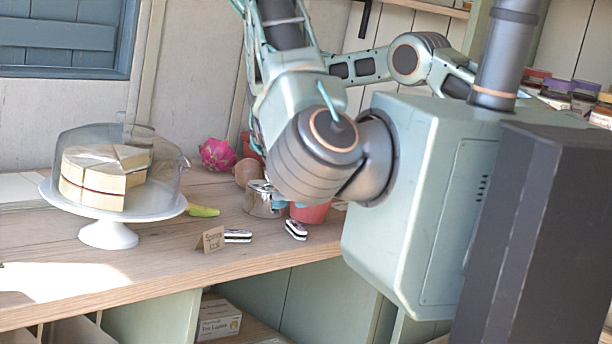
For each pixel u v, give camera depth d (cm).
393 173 96.3
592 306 94.7
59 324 157.1
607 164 88.0
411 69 135.3
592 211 89.3
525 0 98.9
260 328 205.4
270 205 164.2
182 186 176.9
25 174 157.4
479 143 93.8
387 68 140.8
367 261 100.7
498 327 89.6
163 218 129.9
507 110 102.9
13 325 109.4
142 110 184.6
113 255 132.0
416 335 189.9
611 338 149.3
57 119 169.7
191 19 187.8
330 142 91.6
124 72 179.2
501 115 100.5
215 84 199.8
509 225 87.5
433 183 92.7
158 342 145.1
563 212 87.1
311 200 96.4
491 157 95.4
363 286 184.9
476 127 93.0
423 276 96.6
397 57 136.9
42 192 130.6
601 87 179.1
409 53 135.1
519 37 100.1
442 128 90.7
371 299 183.5
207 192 175.5
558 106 157.8
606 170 88.2
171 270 130.5
